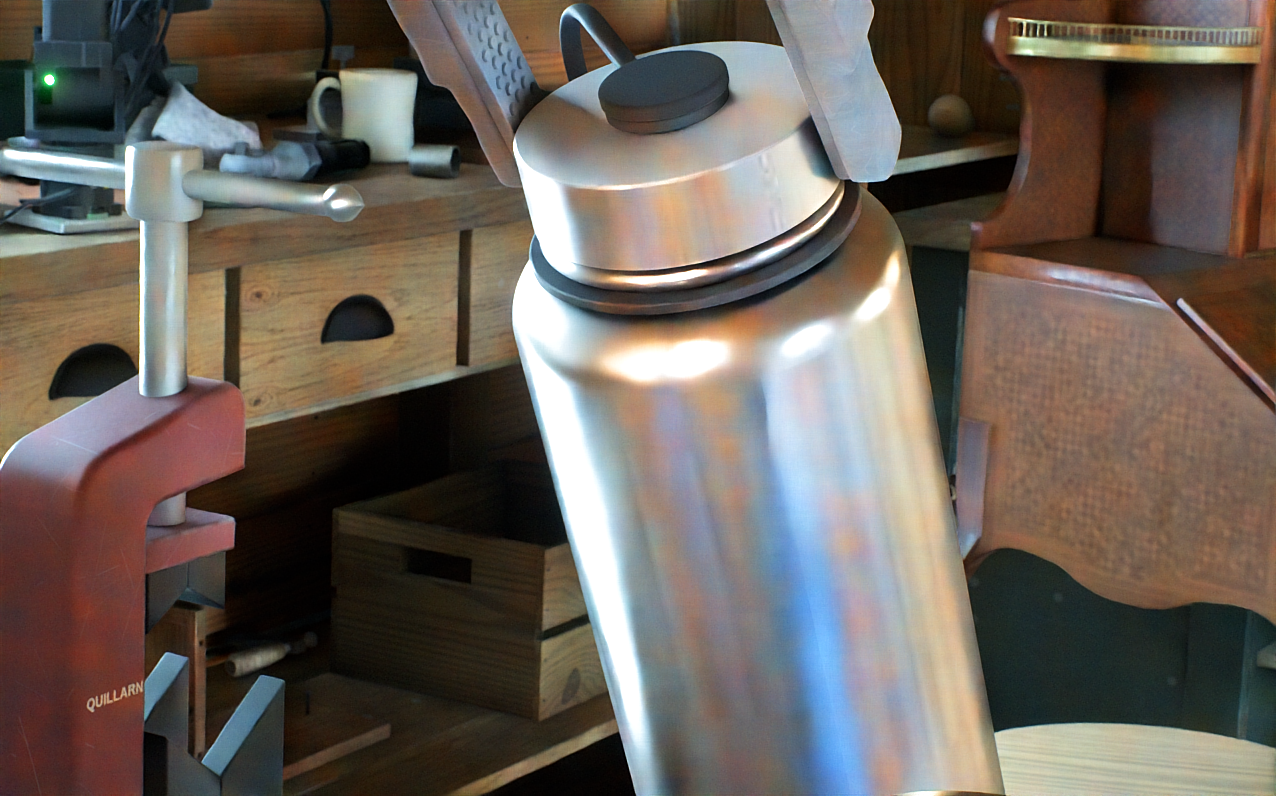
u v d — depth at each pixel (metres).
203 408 0.930
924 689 0.645
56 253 2.193
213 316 2.412
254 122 2.909
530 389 0.628
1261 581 2.361
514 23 3.790
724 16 4.073
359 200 0.885
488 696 3.148
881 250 0.609
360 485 3.635
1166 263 2.499
